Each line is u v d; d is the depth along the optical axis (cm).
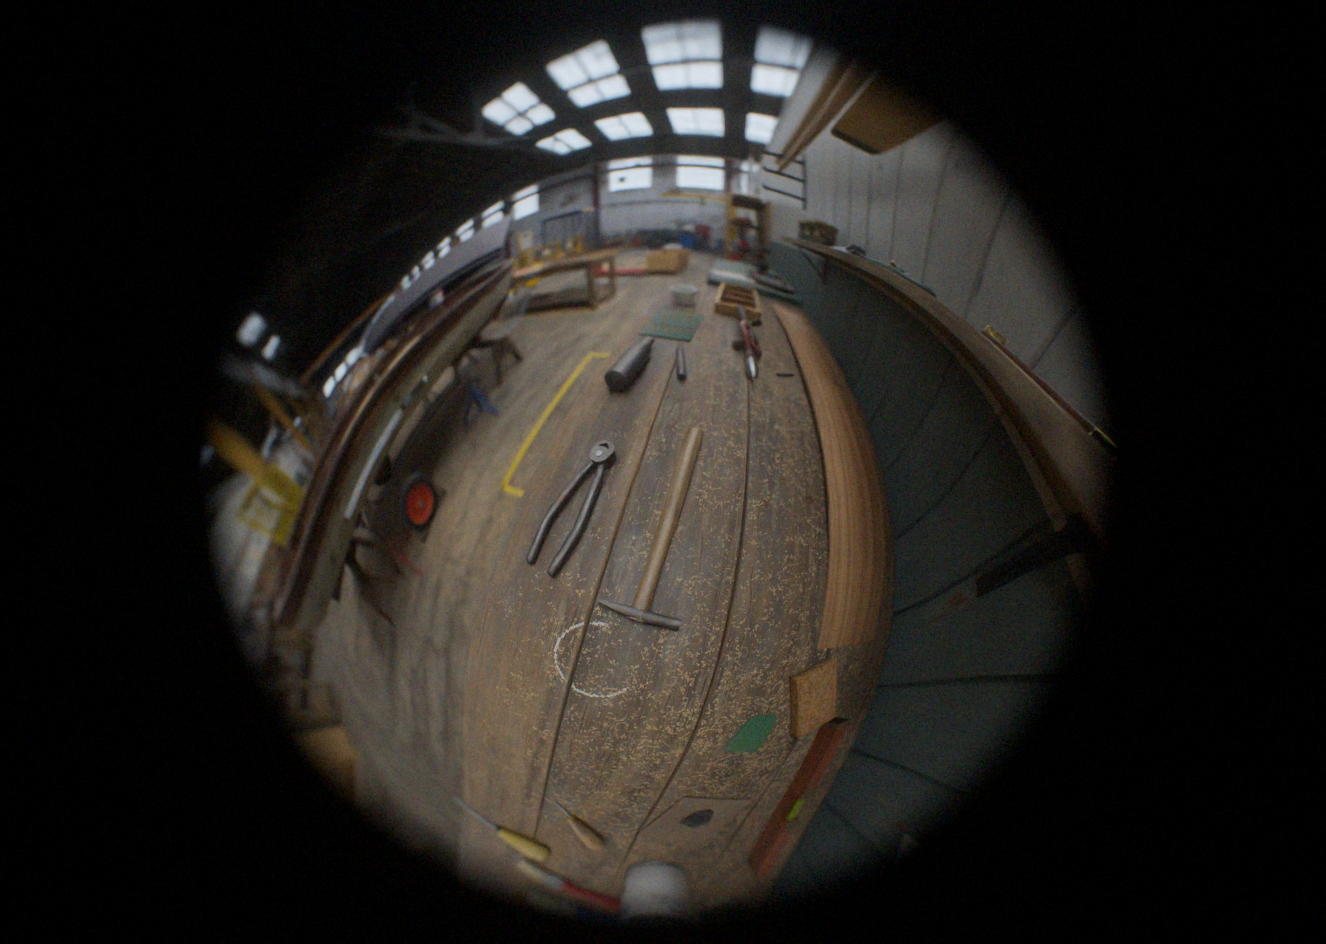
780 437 41.9
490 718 14.1
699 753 14.6
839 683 17.9
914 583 19.9
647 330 62.7
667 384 49.7
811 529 32.4
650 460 39.1
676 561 30.7
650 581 27.9
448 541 115.9
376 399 53.9
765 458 39.4
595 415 44.6
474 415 169.5
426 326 139.0
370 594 51.6
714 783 9.6
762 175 93.0
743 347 59.2
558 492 36.0
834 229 29.2
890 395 35.3
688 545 31.8
